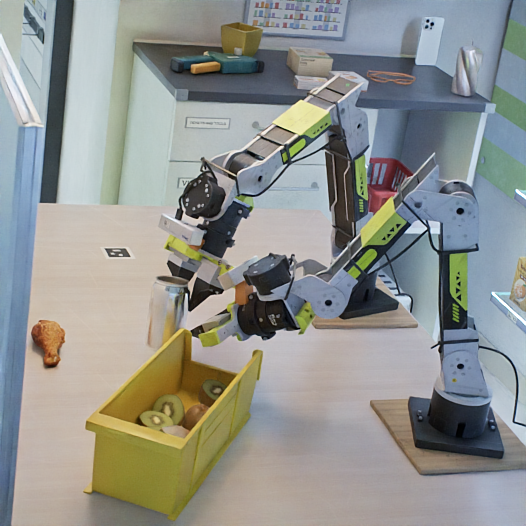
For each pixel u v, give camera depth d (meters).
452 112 3.701
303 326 2.013
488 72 4.004
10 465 1.454
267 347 2.315
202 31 3.629
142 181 3.498
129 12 3.535
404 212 1.936
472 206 1.926
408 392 2.237
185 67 3.358
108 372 2.144
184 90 3.196
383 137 3.974
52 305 2.342
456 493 1.960
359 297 2.485
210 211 2.101
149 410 1.992
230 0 3.619
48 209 2.759
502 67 3.950
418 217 1.930
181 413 1.977
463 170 3.645
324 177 3.444
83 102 3.922
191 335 2.080
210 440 1.889
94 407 2.034
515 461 2.053
